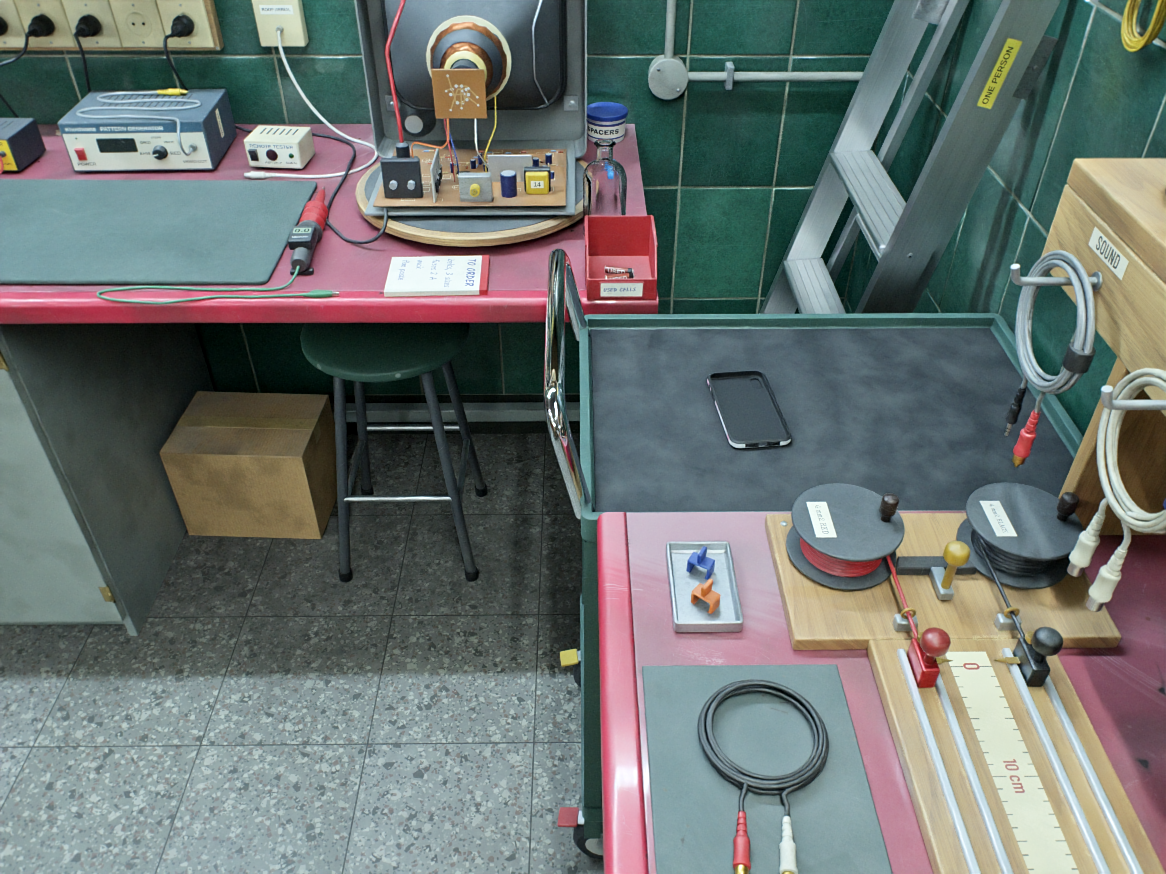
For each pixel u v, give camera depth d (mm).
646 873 659
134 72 1841
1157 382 560
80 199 1601
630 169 1734
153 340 1970
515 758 1684
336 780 1649
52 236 1495
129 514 1861
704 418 1177
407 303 1369
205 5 1741
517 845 1558
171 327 2058
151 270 1412
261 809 1606
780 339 1319
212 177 1700
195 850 1550
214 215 1559
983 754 715
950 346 1306
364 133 1867
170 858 1539
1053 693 752
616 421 1171
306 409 2089
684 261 2112
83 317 1376
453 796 1626
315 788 1637
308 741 1709
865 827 684
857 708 766
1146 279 611
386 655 1861
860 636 803
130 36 1765
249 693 1790
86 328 1702
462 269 1418
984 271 1434
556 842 1562
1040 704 750
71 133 1657
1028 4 1166
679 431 1156
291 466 1979
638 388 1226
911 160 1744
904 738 726
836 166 1616
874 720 757
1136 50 1004
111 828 1579
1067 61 1189
